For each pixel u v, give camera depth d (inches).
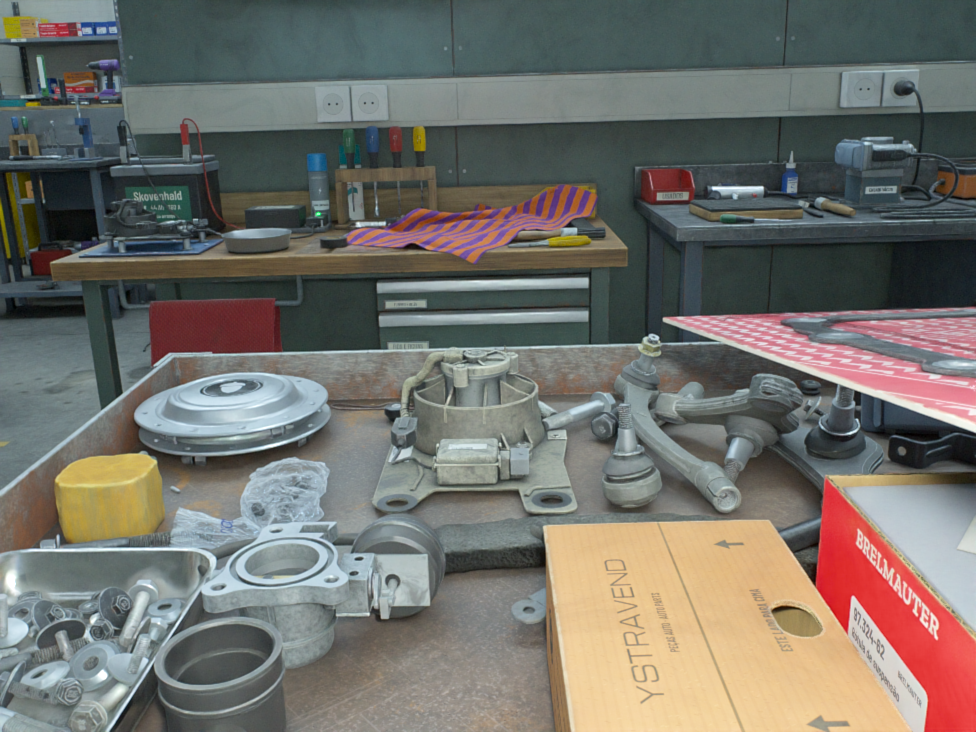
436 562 20.13
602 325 77.38
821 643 14.12
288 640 18.58
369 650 19.42
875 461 25.92
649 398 32.62
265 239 74.75
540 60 91.45
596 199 89.69
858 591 15.61
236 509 26.43
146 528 24.60
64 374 163.90
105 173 216.30
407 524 20.44
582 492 26.92
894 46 90.86
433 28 90.65
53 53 281.92
